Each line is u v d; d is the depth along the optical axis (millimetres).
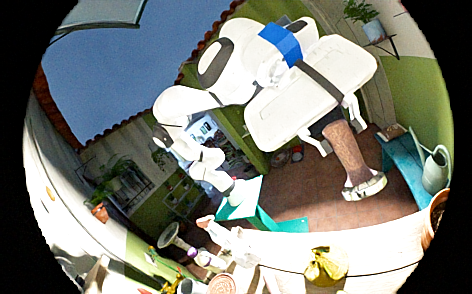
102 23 327
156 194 2353
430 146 275
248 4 1335
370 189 85
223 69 198
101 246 350
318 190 1286
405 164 422
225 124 2069
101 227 531
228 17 1560
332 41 110
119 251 477
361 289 98
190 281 299
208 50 201
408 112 453
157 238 1974
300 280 212
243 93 269
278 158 2312
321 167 1533
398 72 400
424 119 297
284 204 1463
